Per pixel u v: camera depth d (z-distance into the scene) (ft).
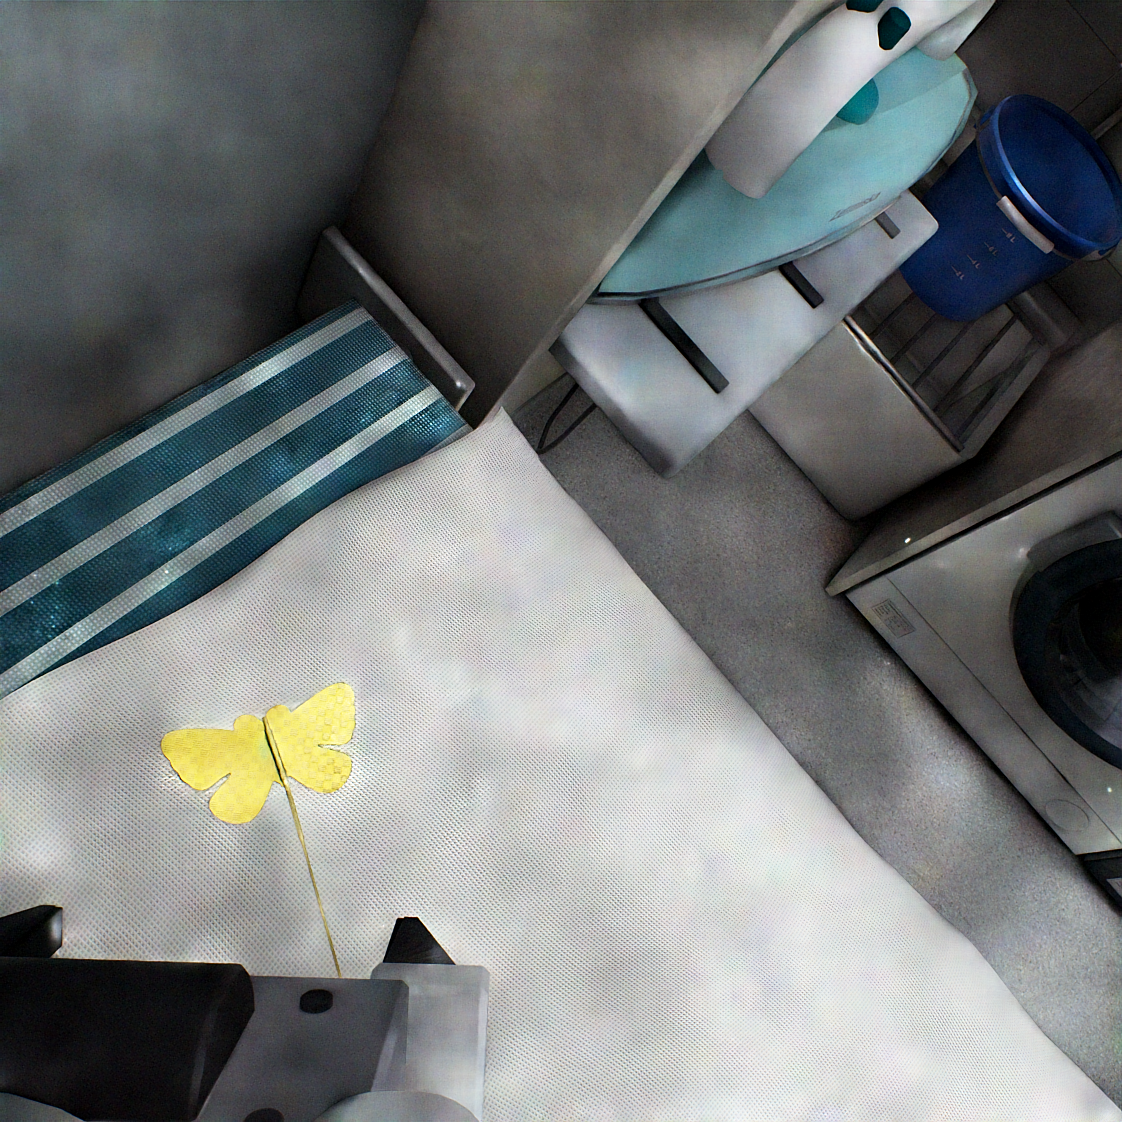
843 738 5.206
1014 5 5.121
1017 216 4.589
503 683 1.271
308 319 1.604
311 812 1.111
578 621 1.348
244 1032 0.578
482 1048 0.681
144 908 1.007
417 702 1.211
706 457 5.481
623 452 5.234
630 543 5.044
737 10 0.937
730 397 1.636
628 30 1.018
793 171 1.550
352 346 1.352
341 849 1.111
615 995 1.191
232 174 1.152
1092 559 4.238
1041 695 4.826
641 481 5.218
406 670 1.219
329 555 1.225
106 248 1.089
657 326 1.620
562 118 1.132
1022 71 5.273
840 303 1.850
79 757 1.028
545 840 1.221
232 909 1.042
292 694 1.148
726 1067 1.220
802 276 1.814
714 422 1.600
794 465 5.761
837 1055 1.293
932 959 1.405
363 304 1.487
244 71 1.011
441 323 1.485
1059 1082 1.417
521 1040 1.124
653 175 1.101
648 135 1.076
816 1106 1.255
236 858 1.061
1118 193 5.023
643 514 5.147
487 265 1.350
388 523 1.275
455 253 1.376
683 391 1.594
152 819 1.039
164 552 1.144
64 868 0.989
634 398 1.543
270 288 1.486
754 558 5.375
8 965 0.544
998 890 5.306
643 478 5.231
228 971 0.553
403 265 1.461
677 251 1.522
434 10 1.155
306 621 1.184
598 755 1.294
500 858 1.188
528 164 1.203
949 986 1.402
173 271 1.236
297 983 0.637
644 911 1.245
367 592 1.232
